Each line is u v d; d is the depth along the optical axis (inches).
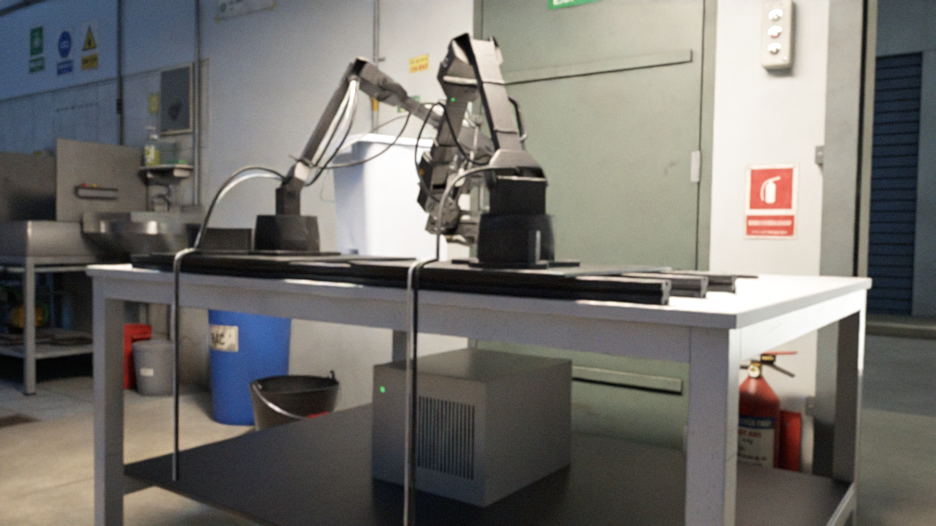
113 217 136.75
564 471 69.15
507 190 46.85
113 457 66.32
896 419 131.97
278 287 51.27
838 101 77.26
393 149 77.27
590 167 98.37
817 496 63.53
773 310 38.98
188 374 149.66
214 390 120.63
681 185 91.42
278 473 67.13
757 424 80.63
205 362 146.38
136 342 145.37
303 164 60.22
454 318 43.12
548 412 67.58
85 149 145.21
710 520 34.79
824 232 78.30
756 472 69.86
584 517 57.81
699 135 90.07
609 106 96.63
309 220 59.34
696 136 90.23
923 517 84.72
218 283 55.10
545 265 40.94
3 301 162.46
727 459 34.55
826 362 78.47
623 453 75.31
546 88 101.87
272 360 120.30
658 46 92.69
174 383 53.31
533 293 40.12
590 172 98.38
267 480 65.18
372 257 58.67
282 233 58.09
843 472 67.86
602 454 74.83
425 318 44.36
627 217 95.55
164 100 151.22
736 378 35.26
